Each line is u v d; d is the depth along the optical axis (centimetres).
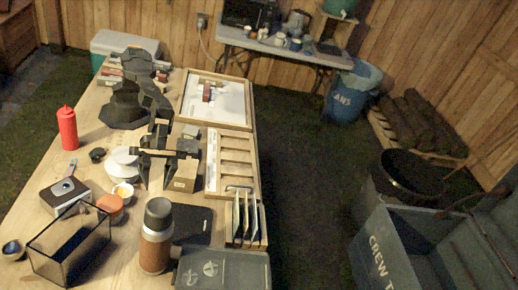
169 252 94.3
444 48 354.5
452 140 340.0
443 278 213.7
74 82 291.9
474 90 352.7
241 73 357.7
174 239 105.2
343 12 279.3
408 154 235.8
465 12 330.7
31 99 262.0
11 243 88.2
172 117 92.8
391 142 331.5
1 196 194.6
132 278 94.7
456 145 334.2
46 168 115.4
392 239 174.1
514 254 182.1
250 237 111.0
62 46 316.1
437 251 221.9
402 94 389.2
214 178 128.5
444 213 194.3
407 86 382.5
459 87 373.6
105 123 139.1
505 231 192.8
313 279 204.9
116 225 105.8
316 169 285.9
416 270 218.3
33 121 245.1
